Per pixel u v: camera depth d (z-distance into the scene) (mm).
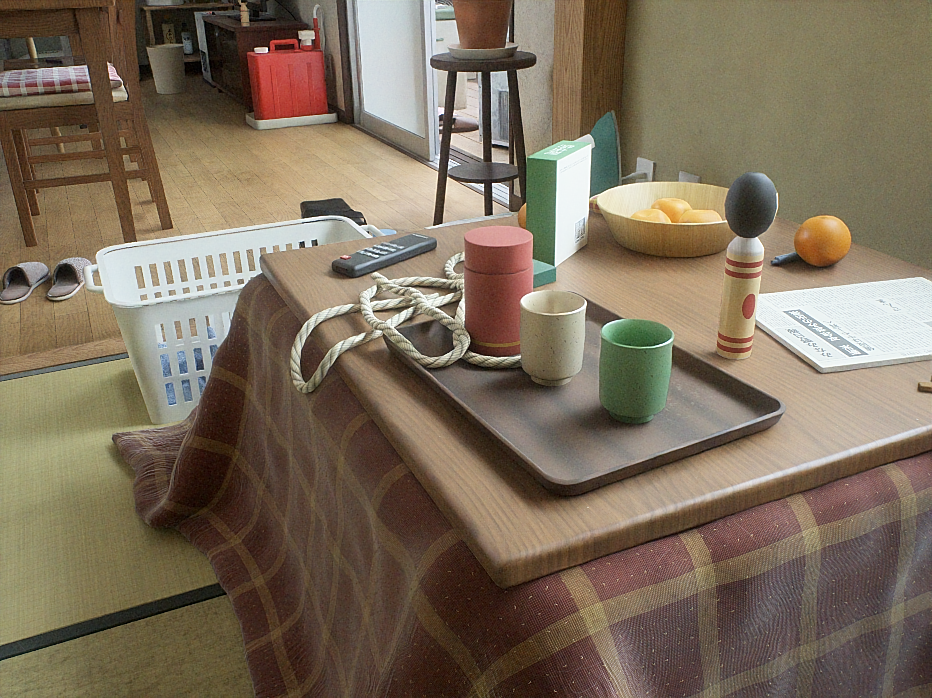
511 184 2841
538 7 2493
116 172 2519
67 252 2590
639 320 821
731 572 709
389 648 768
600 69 2150
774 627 754
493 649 664
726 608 717
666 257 1245
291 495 1145
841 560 764
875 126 1540
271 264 1256
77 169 3575
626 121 2211
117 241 2678
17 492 1443
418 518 752
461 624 677
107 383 1800
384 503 794
